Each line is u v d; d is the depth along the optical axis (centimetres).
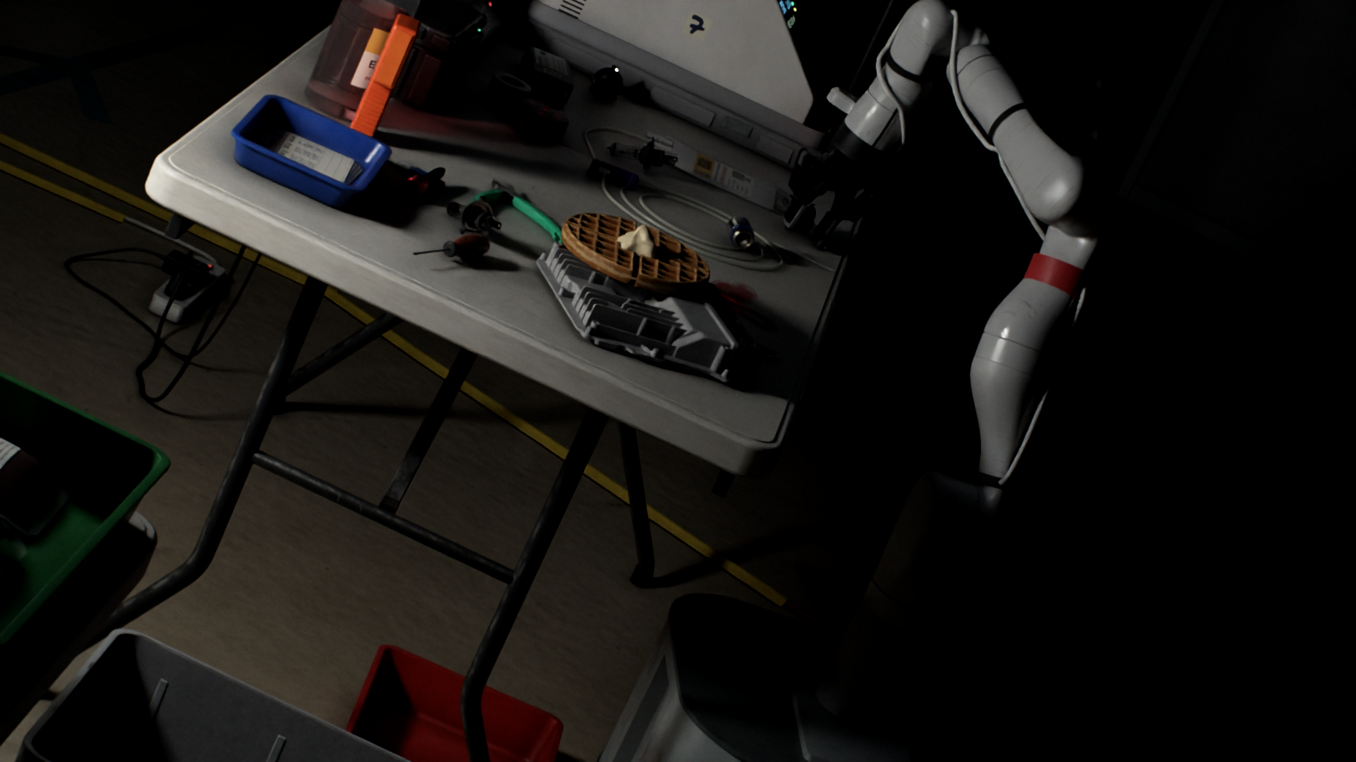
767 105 454.1
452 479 503.2
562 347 349.7
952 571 559.7
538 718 425.2
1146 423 690.3
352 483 485.5
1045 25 1051.4
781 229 426.4
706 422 348.5
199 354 505.1
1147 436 682.0
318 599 444.9
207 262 532.8
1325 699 580.8
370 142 375.5
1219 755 531.3
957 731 417.9
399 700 425.2
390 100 404.9
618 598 488.9
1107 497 633.2
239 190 351.3
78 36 621.7
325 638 435.1
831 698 403.9
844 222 442.5
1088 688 534.9
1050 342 396.0
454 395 384.5
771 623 424.5
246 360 511.1
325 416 504.3
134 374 487.2
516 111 418.6
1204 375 745.3
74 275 511.3
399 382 530.4
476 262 363.0
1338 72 838.9
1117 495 637.0
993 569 569.2
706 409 351.3
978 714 426.0
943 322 693.9
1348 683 594.0
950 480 396.7
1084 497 627.1
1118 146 851.5
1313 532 670.6
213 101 620.6
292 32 684.6
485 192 383.1
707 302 370.1
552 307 360.1
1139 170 852.7
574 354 349.4
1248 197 851.4
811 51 466.3
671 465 548.8
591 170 411.9
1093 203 394.4
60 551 255.5
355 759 357.7
